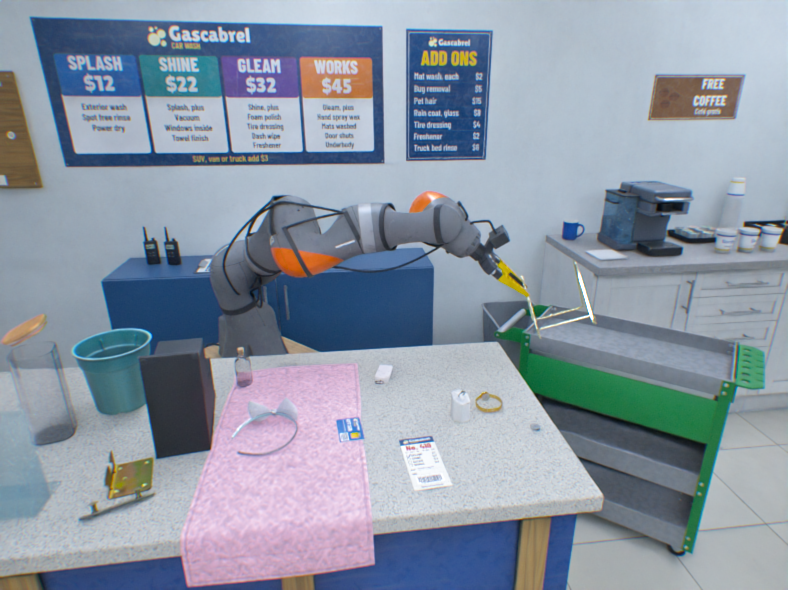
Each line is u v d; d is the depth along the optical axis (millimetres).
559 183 2802
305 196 2643
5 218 2491
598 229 2929
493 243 1413
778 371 2731
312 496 964
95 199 2514
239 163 2542
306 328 2511
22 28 2236
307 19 2366
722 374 1800
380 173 2654
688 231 2760
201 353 1073
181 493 979
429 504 951
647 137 2779
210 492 975
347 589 1036
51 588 936
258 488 984
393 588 1052
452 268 2892
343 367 1427
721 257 2474
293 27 2368
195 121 2450
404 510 937
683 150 2832
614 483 2227
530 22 2499
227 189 2580
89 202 2515
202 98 2420
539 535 1039
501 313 2904
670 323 2535
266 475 1018
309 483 997
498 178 2747
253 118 2479
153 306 2371
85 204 2516
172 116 2430
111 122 2405
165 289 2351
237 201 2606
